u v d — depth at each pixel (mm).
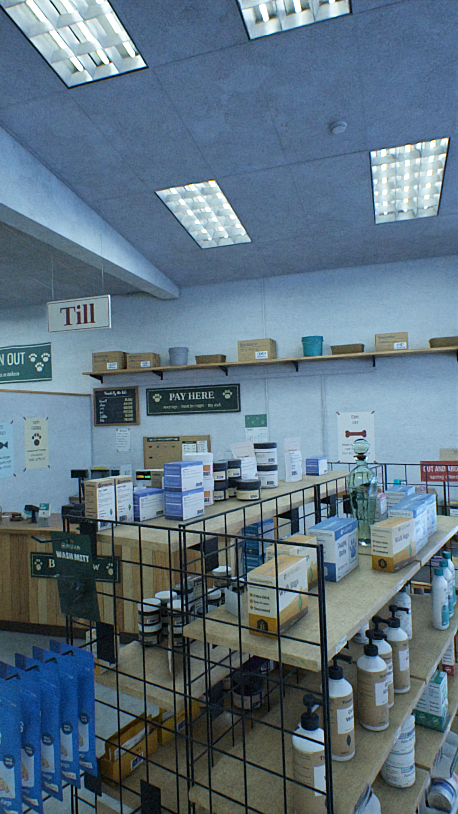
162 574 4165
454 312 5742
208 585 4047
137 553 4234
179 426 6727
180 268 6155
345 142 3868
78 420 6843
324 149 3950
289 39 2969
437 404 5787
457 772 1835
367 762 1078
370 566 1374
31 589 4542
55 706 941
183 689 1089
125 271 5464
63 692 987
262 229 5200
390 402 5939
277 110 3537
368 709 1185
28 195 3959
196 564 4077
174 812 1018
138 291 6899
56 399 6413
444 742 1675
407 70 3191
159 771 1191
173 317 6766
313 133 3769
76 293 6983
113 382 7025
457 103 3461
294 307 6285
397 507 1532
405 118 3610
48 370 7334
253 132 3761
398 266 5926
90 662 1010
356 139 3834
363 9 2780
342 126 3631
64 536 1114
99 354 6748
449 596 1803
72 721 975
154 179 4348
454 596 1916
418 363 5851
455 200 4658
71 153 4006
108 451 7039
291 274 6299
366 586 1217
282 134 3781
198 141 3861
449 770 1602
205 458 1468
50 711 943
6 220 3990
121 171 4235
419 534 1517
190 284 6656
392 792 1316
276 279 6355
